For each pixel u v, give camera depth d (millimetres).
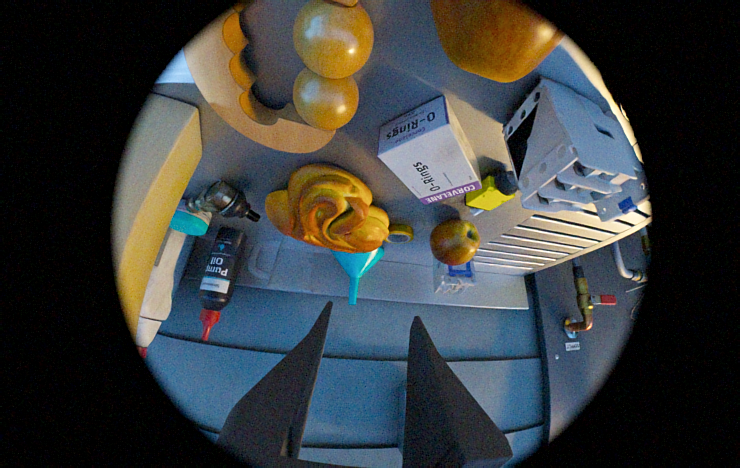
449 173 183
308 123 140
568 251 400
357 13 92
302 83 121
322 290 444
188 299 400
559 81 133
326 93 121
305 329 430
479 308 517
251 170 239
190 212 283
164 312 313
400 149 162
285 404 72
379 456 361
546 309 526
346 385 402
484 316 513
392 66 138
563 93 128
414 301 474
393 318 471
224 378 363
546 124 124
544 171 134
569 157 108
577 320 533
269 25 115
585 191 129
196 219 297
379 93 156
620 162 111
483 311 516
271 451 57
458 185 196
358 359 429
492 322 512
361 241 275
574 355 492
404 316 477
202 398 342
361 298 471
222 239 367
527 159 139
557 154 116
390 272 488
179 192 184
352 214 236
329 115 130
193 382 347
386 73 143
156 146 139
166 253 315
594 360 497
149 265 157
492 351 489
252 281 422
